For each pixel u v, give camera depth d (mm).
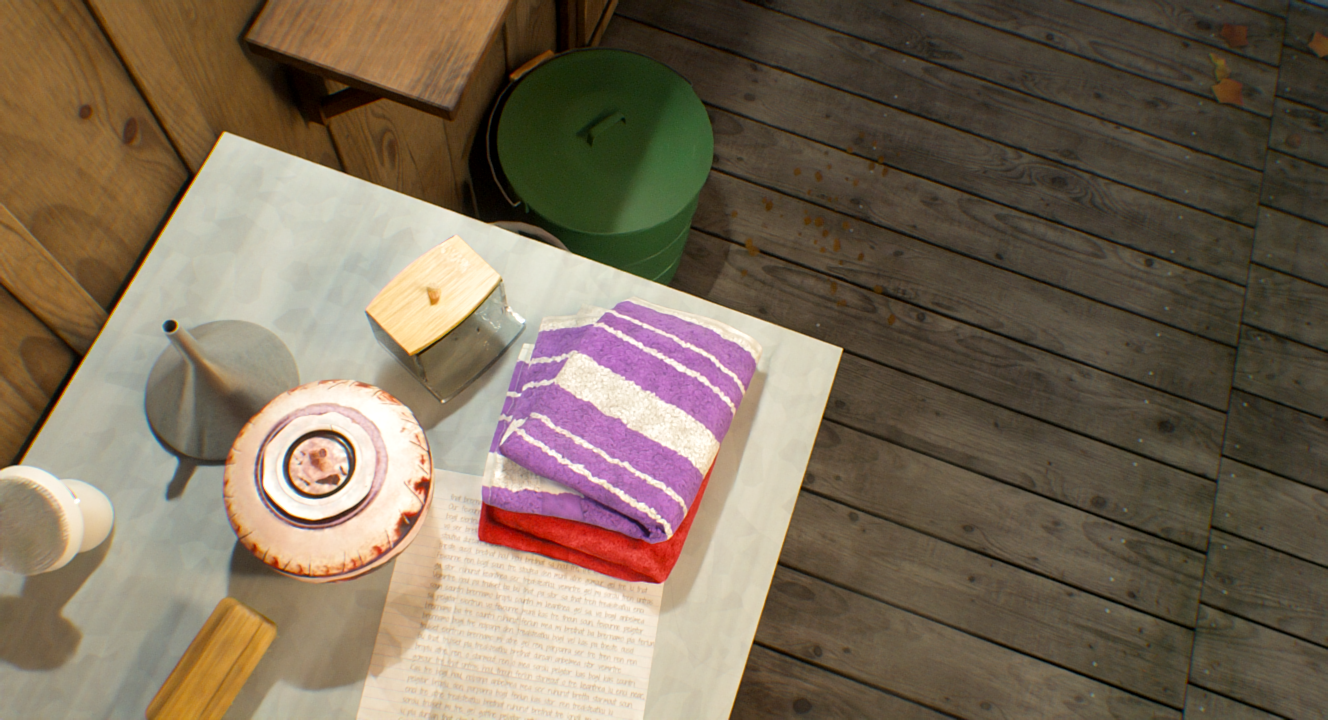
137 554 834
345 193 965
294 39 963
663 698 821
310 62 957
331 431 778
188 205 949
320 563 753
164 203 945
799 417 915
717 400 858
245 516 760
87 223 849
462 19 984
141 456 863
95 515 803
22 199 768
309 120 1161
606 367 856
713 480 889
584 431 833
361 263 940
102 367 888
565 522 835
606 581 851
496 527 853
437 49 970
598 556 835
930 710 1755
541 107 1723
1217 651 1825
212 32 926
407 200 966
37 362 848
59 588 820
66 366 887
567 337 888
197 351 804
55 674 797
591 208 1664
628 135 1706
